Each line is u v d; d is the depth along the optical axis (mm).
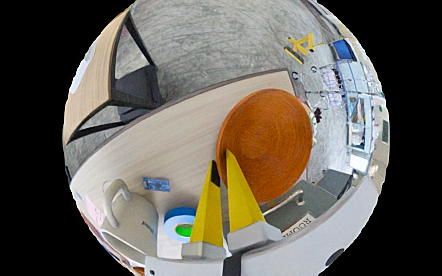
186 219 143
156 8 609
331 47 1483
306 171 221
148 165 136
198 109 143
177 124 139
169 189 147
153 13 632
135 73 608
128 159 127
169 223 137
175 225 140
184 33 839
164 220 141
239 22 947
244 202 61
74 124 120
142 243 68
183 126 142
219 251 53
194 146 149
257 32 1023
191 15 794
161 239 157
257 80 157
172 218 137
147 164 136
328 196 138
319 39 1329
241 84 152
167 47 831
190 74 949
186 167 151
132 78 609
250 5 908
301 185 194
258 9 949
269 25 1038
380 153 1783
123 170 126
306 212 135
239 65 1049
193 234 62
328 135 1641
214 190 101
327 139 1646
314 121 512
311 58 1299
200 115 145
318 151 1599
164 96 923
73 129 119
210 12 835
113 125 577
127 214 88
